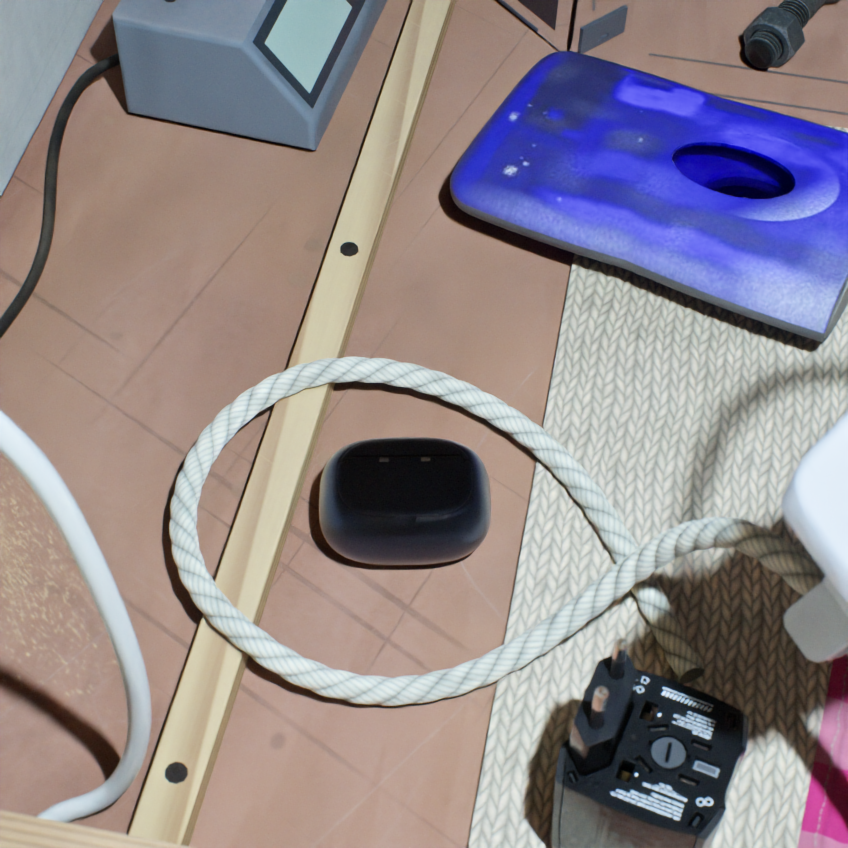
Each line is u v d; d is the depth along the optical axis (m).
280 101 0.742
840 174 0.699
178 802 0.558
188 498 0.624
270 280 0.718
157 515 0.643
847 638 0.478
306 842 0.562
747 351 0.692
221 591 0.608
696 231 0.684
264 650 0.584
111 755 0.581
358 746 0.584
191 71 0.743
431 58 0.790
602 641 0.607
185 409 0.674
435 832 0.565
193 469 0.632
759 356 0.691
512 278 0.721
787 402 0.676
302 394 0.665
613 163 0.709
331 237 0.734
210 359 0.691
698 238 0.682
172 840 0.549
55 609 0.616
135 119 0.779
